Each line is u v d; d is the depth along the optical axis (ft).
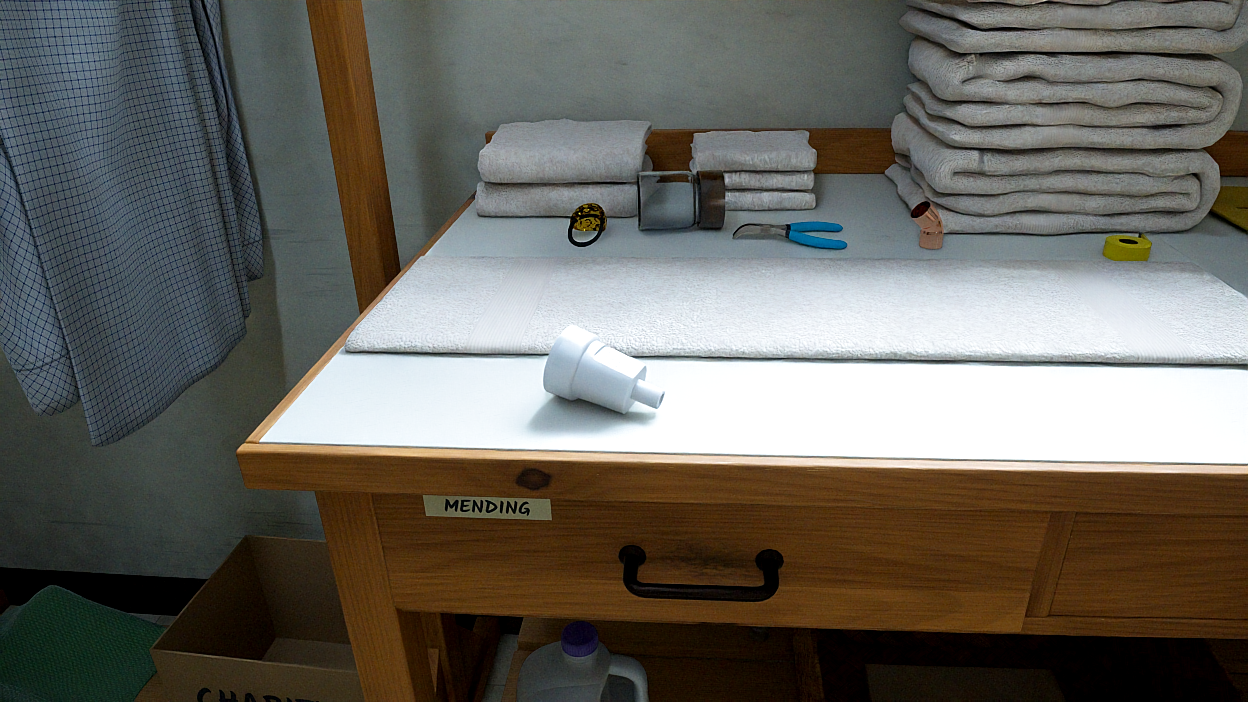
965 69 2.754
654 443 1.784
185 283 3.611
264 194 4.137
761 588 1.808
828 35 3.602
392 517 1.949
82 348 2.939
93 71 2.960
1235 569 1.907
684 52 3.683
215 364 3.784
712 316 2.288
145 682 4.702
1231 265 2.656
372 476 1.795
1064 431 1.783
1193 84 2.680
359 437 1.834
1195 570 1.916
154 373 3.355
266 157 4.051
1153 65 2.660
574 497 1.775
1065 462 1.686
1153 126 2.831
